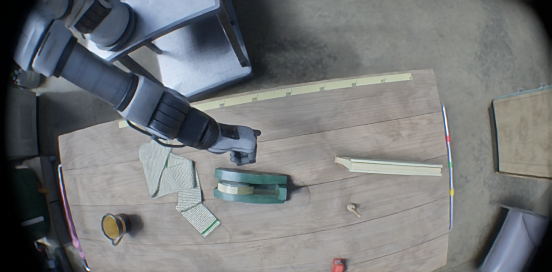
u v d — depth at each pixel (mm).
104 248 743
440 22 1550
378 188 754
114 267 740
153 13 670
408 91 765
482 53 1543
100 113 1524
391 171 579
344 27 1544
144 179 754
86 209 749
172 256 745
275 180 710
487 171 1510
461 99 1529
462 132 1521
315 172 756
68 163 755
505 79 1537
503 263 1026
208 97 1527
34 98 1437
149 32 668
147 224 749
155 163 749
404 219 750
